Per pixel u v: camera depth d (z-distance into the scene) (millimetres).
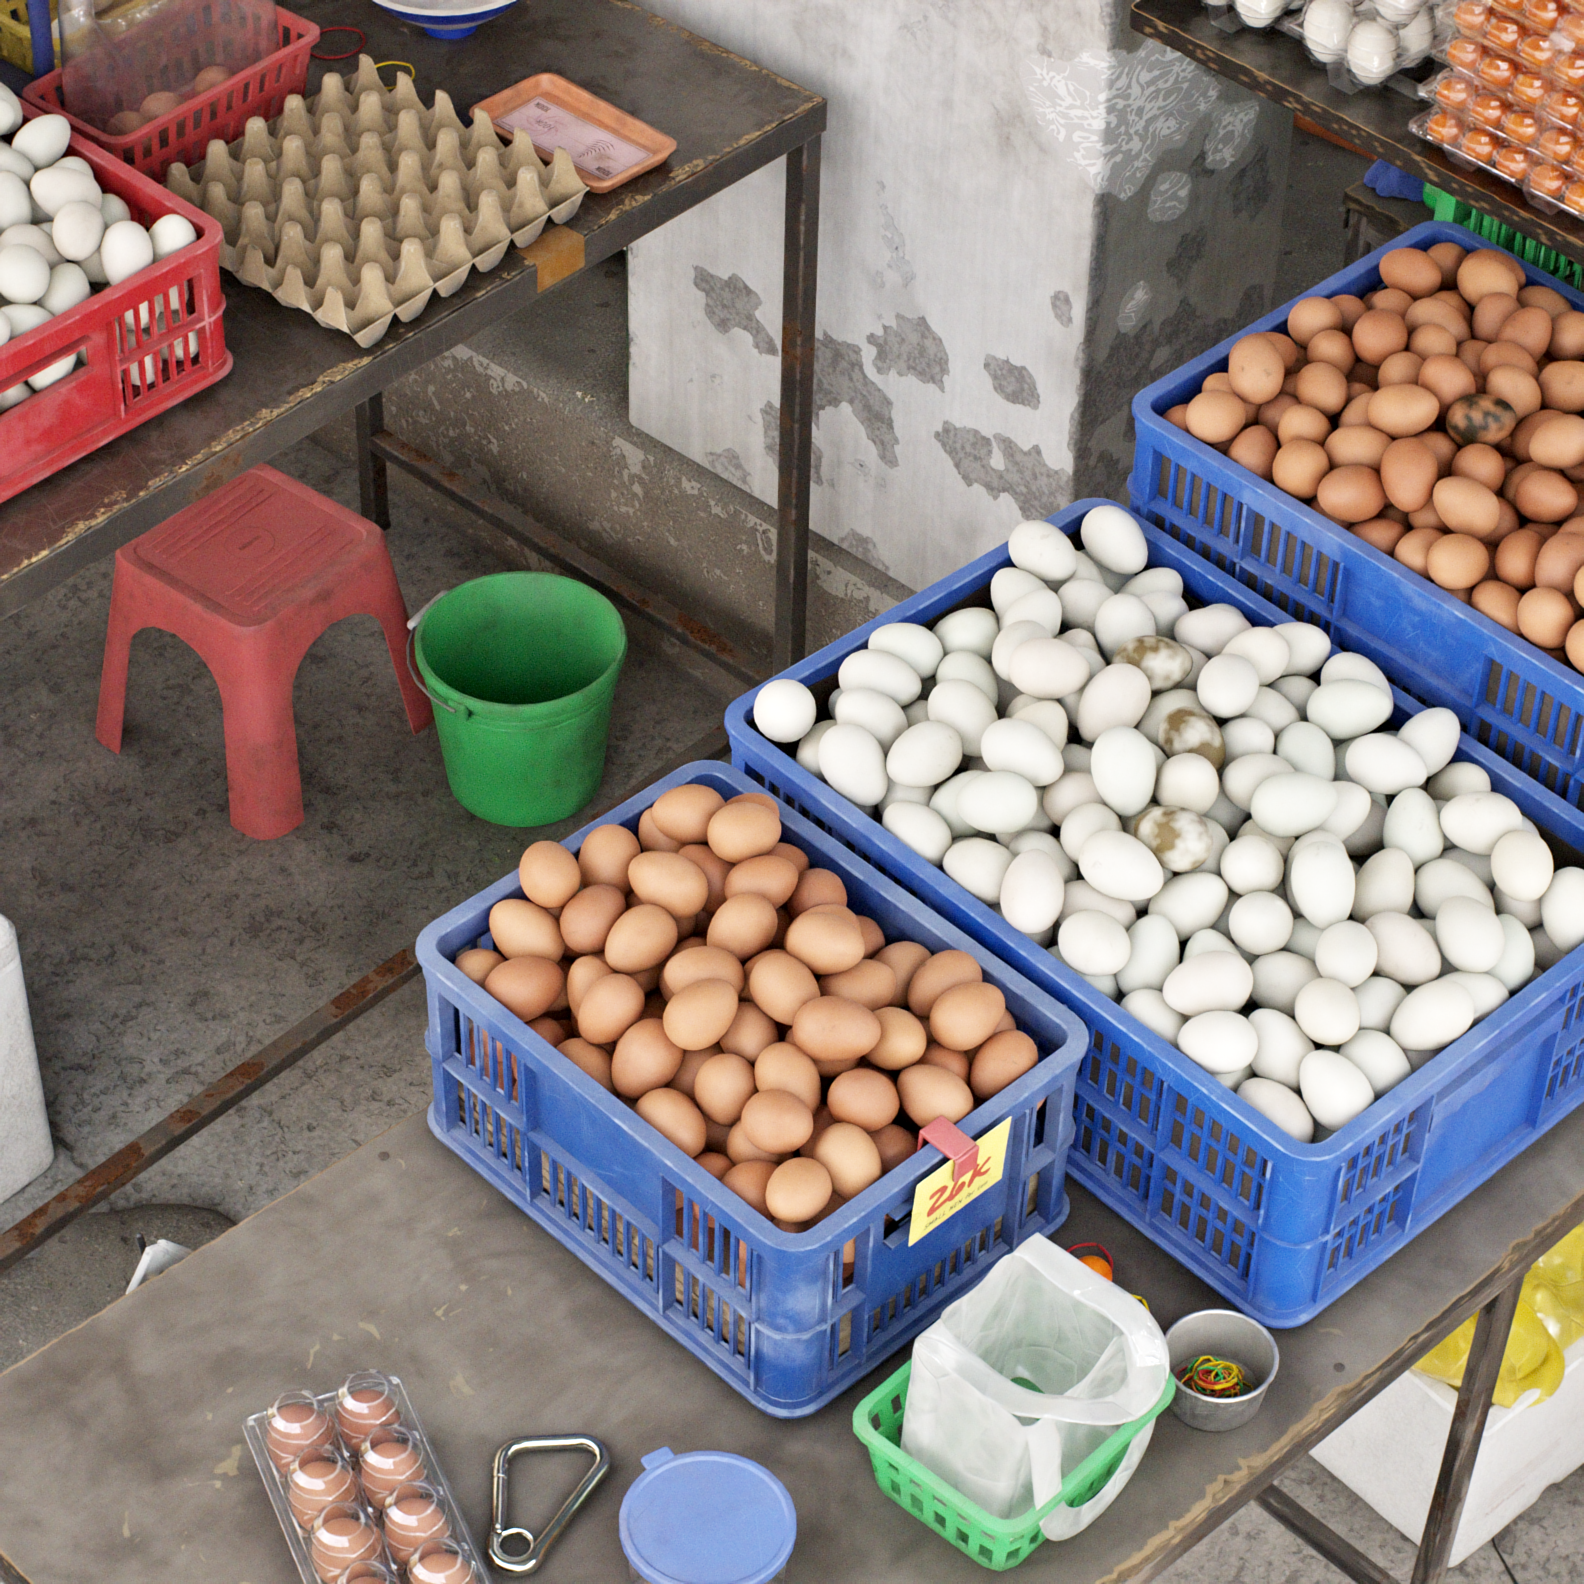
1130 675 2780
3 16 3526
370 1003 3747
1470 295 3075
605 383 4245
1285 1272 2597
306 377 3242
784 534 3944
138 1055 3874
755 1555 2412
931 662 2857
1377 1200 2636
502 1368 2601
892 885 2694
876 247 3758
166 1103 3826
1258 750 2770
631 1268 2638
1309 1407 2591
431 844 4120
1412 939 2635
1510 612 2799
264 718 4039
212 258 3143
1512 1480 3401
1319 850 2639
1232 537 2970
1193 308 3754
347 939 4008
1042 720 2767
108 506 3105
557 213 3401
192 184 3401
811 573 4075
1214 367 3031
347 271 3305
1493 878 2745
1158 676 2807
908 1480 2486
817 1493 2528
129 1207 3721
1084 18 3394
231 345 3275
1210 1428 2569
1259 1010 2598
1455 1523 2962
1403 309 3076
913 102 3611
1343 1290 2652
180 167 3375
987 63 3512
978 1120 2529
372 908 4044
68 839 4110
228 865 4087
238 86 3448
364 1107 3831
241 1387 2581
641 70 3622
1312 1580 3419
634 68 3625
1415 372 2962
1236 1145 2580
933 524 3917
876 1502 2524
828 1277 2483
